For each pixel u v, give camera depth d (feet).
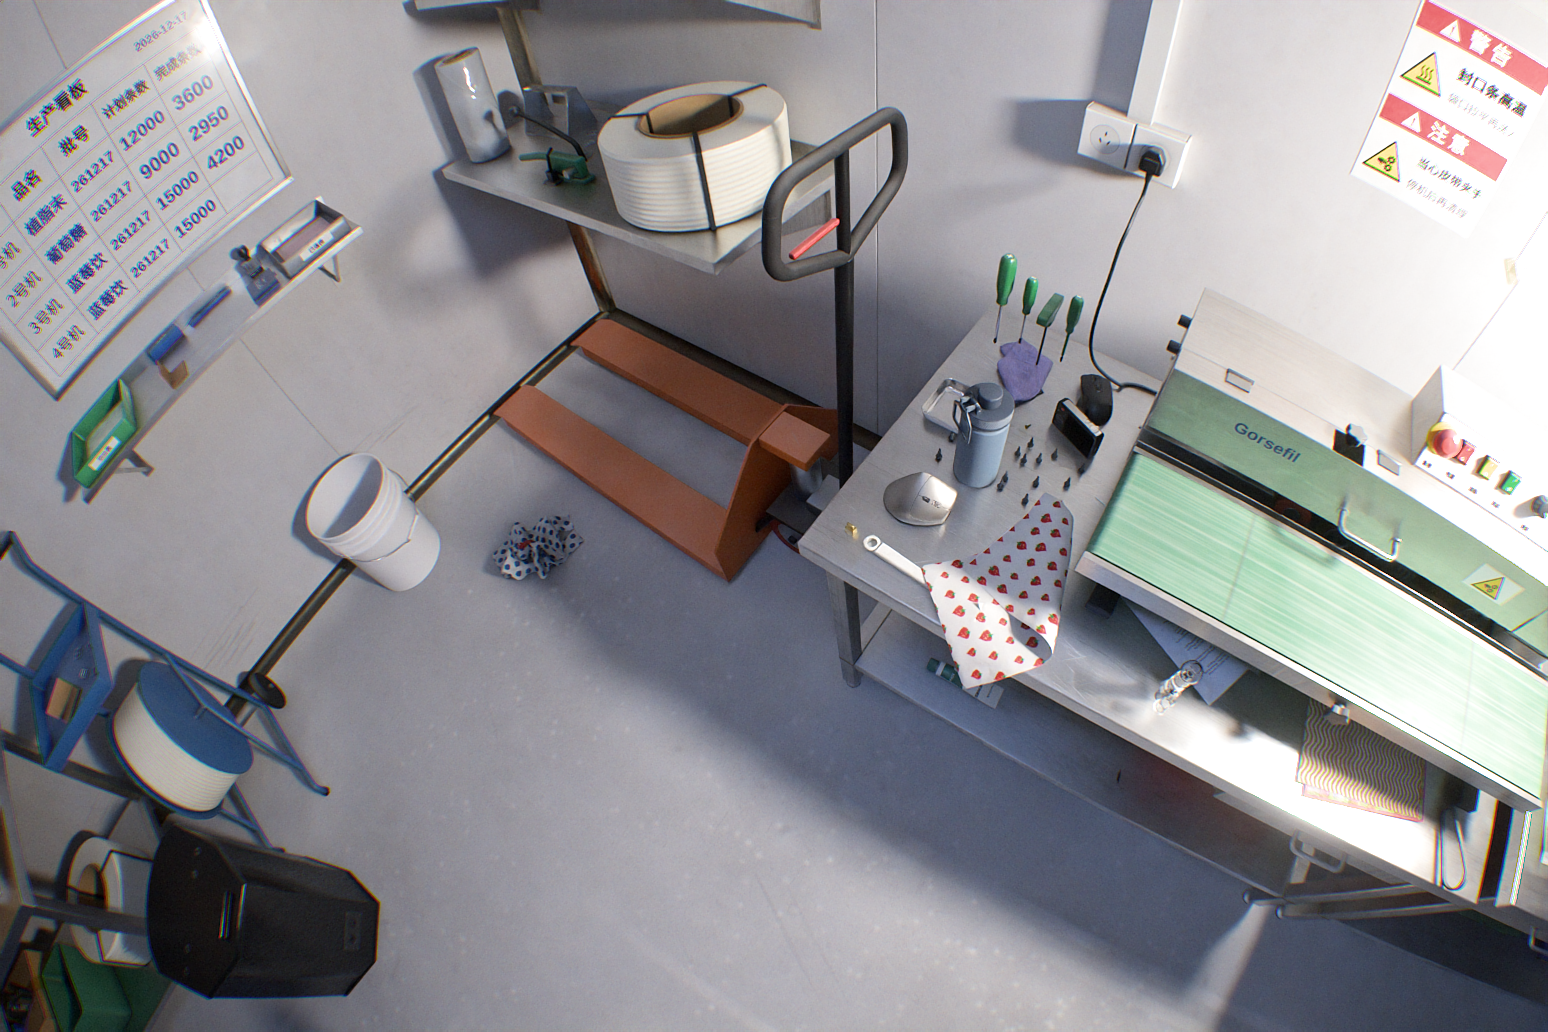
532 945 3.938
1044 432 3.621
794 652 5.418
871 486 3.423
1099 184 3.320
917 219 4.269
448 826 4.419
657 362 6.979
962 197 3.927
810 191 4.038
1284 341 2.684
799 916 4.208
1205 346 2.642
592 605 5.643
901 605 3.061
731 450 6.623
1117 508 2.777
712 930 4.125
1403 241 2.437
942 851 4.487
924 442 3.583
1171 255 3.378
